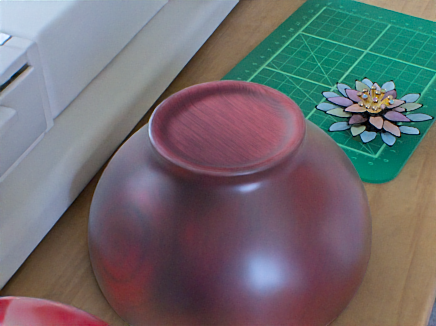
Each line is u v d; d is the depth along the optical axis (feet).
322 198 1.138
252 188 1.092
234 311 1.100
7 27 1.332
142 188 1.131
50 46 1.338
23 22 1.343
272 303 1.105
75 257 1.313
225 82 1.234
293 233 1.103
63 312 0.642
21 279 1.277
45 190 1.295
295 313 1.127
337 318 1.217
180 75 1.709
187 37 1.663
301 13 1.887
